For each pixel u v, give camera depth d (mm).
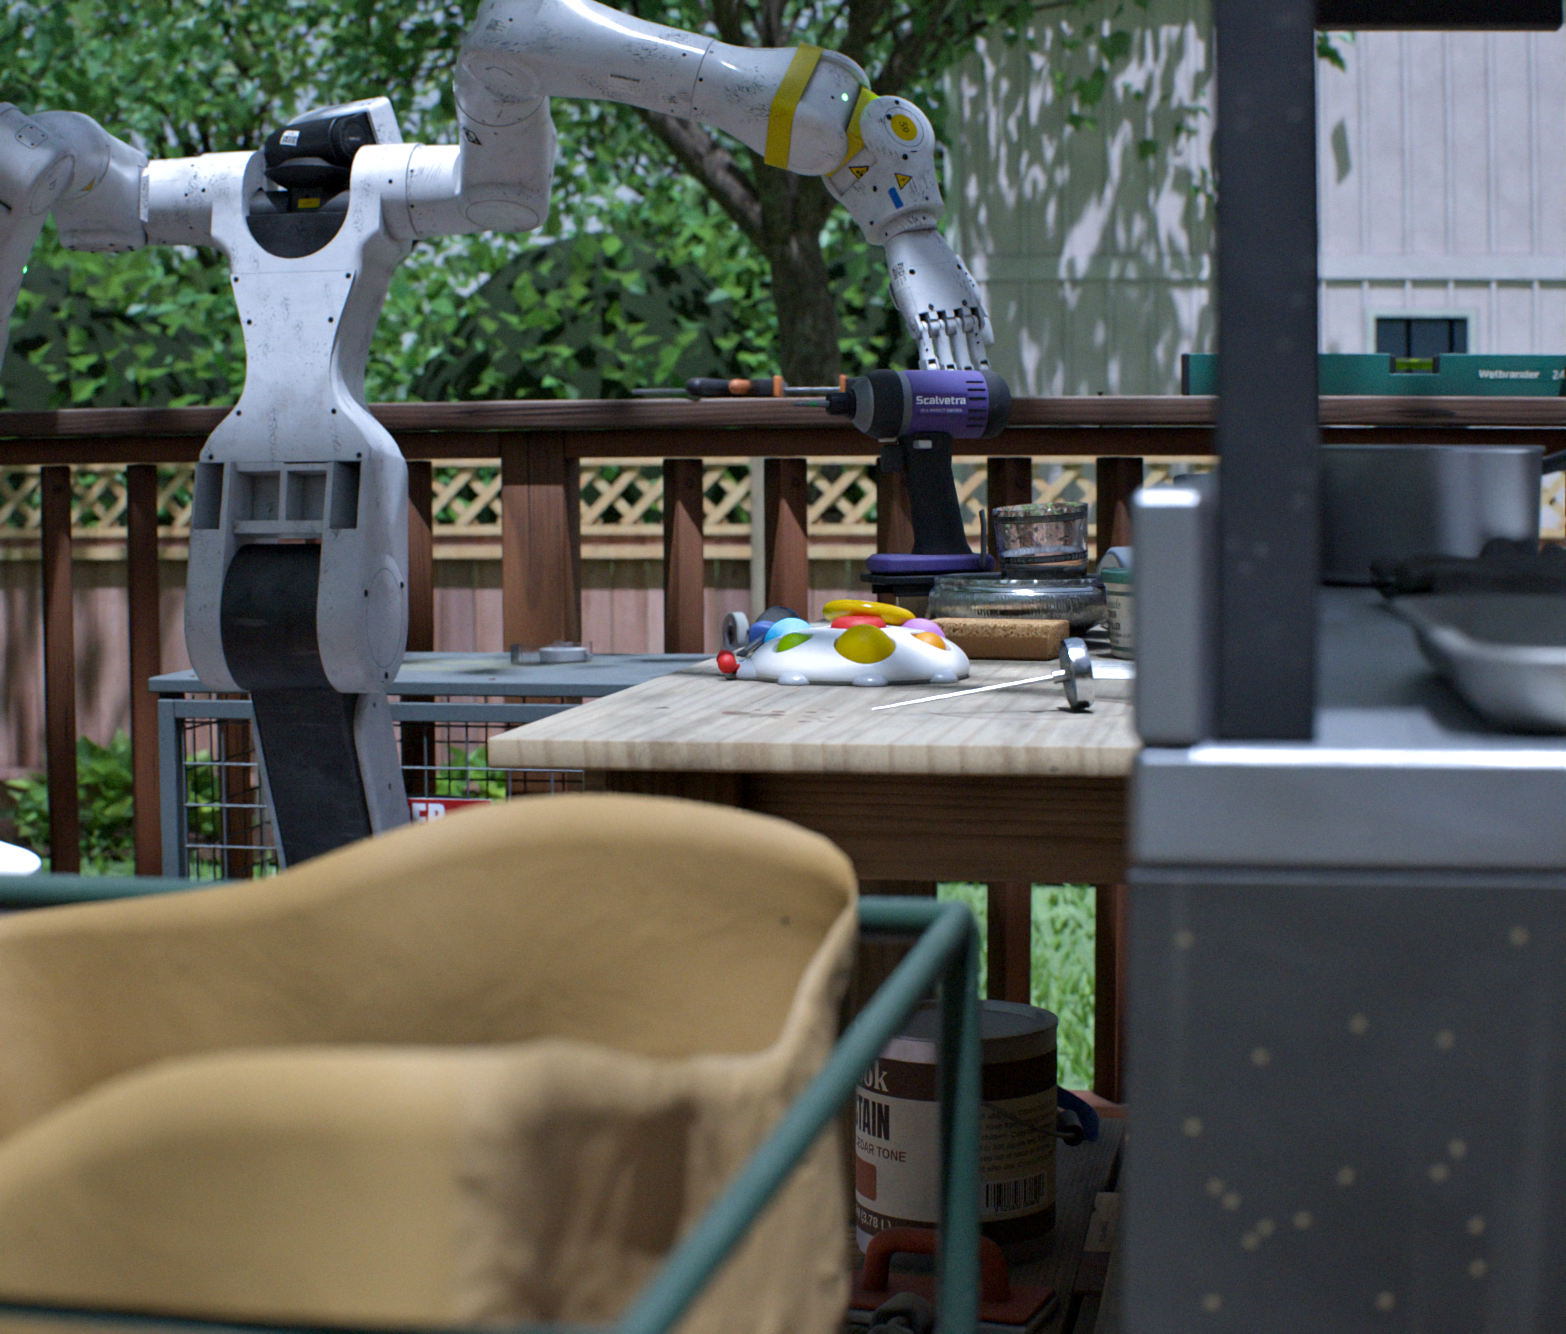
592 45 2616
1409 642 1011
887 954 2597
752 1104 724
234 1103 536
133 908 936
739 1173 588
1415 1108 665
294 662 2921
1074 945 8805
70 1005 953
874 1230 2322
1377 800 661
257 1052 903
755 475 11221
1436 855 660
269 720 3007
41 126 2759
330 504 2911
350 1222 523
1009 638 2247
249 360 2960
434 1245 519
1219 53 659
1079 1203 2491
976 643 2257
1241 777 667
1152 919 673
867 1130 2325
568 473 3834
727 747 1655
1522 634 898
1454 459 1368
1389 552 1378
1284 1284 674
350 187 2944
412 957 884
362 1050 887
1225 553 668
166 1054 924
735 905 926
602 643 11430
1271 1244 674
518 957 895
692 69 2602
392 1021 885
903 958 2594
